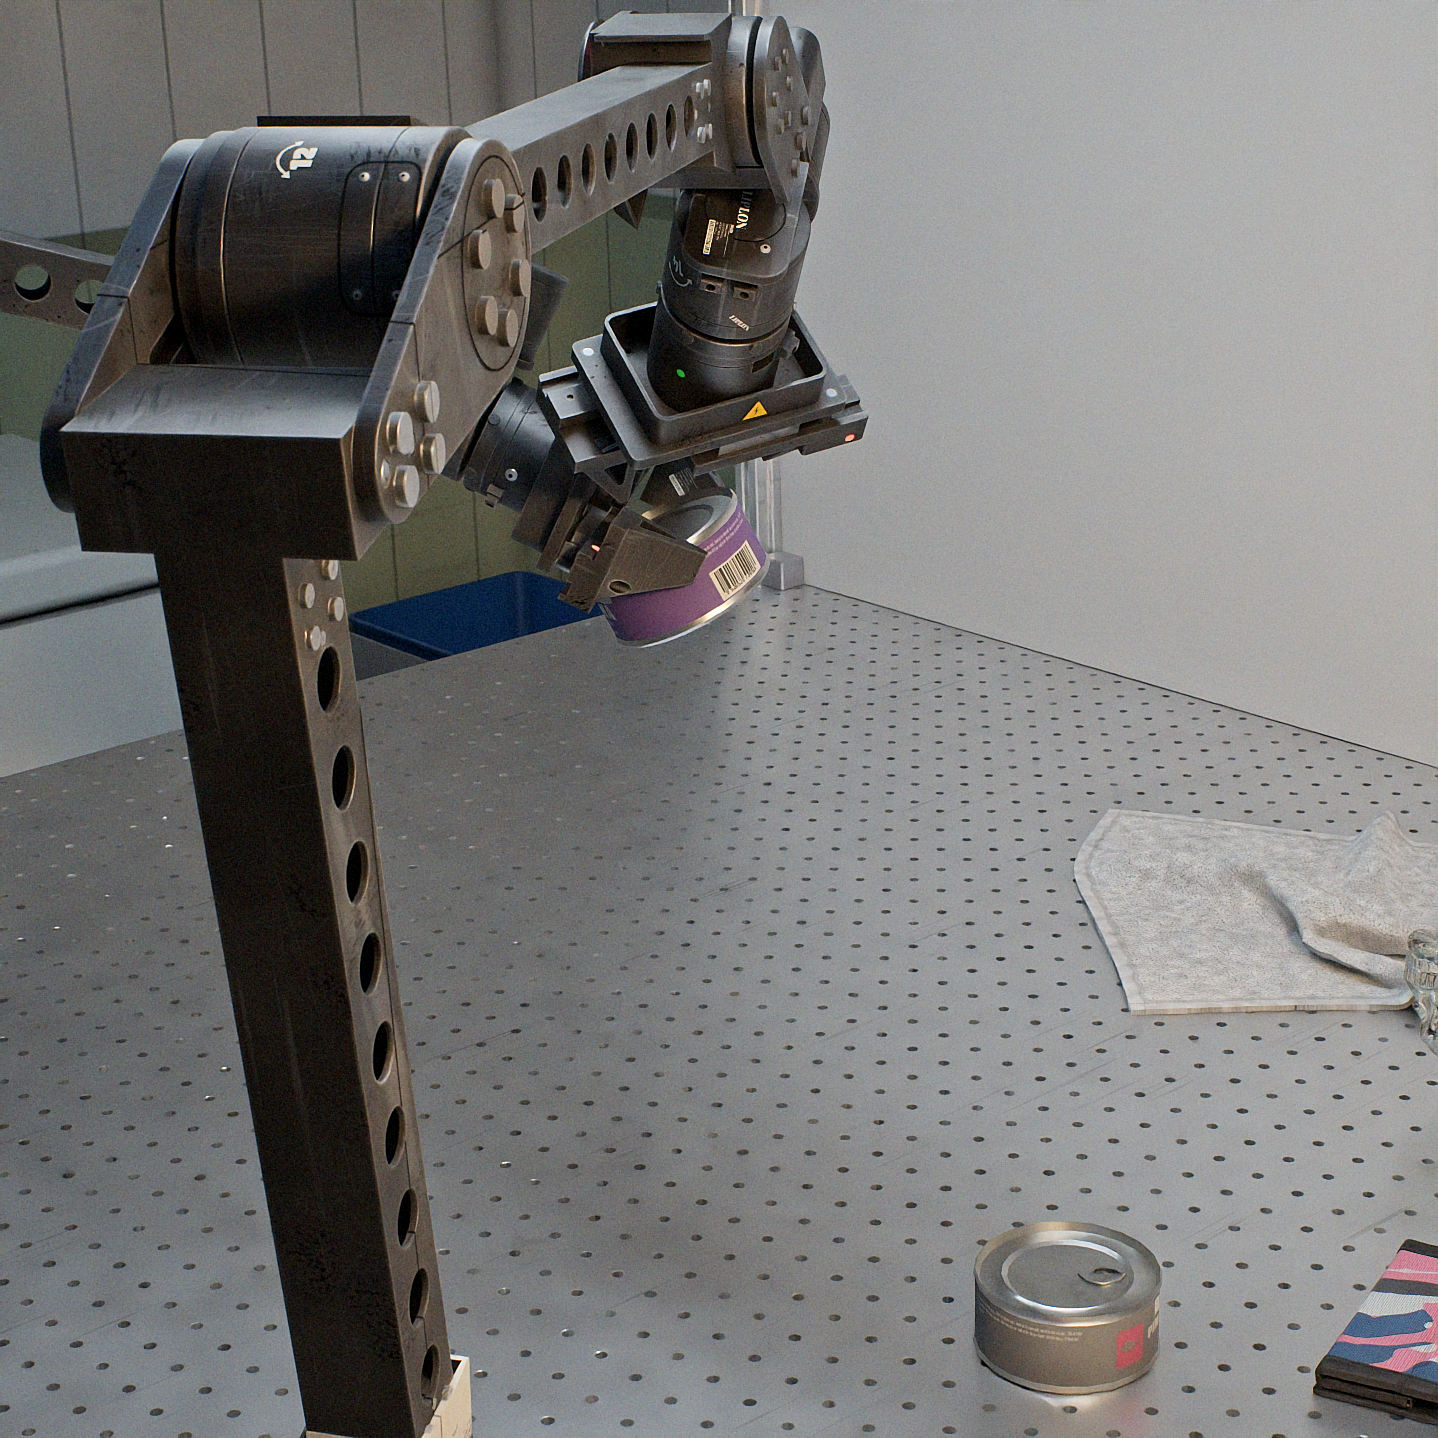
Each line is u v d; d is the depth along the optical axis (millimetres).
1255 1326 1238
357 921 668
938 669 2174
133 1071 1523
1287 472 1960
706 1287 1285
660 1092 1479
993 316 2150
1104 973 1608
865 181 2226
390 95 3387
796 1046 1527
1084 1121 1432
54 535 2619
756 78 1011
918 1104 1456
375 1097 686
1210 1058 1497
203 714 634
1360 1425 1162
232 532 609
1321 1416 1171
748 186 1072
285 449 596
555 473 1251
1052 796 1890
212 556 613
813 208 1137
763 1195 1367
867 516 2323
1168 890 1706
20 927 1724
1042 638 2195
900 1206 1352
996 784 1916
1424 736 1922
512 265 686
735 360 1132
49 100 3083
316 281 650
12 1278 1312
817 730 2037
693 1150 1414
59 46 3076
